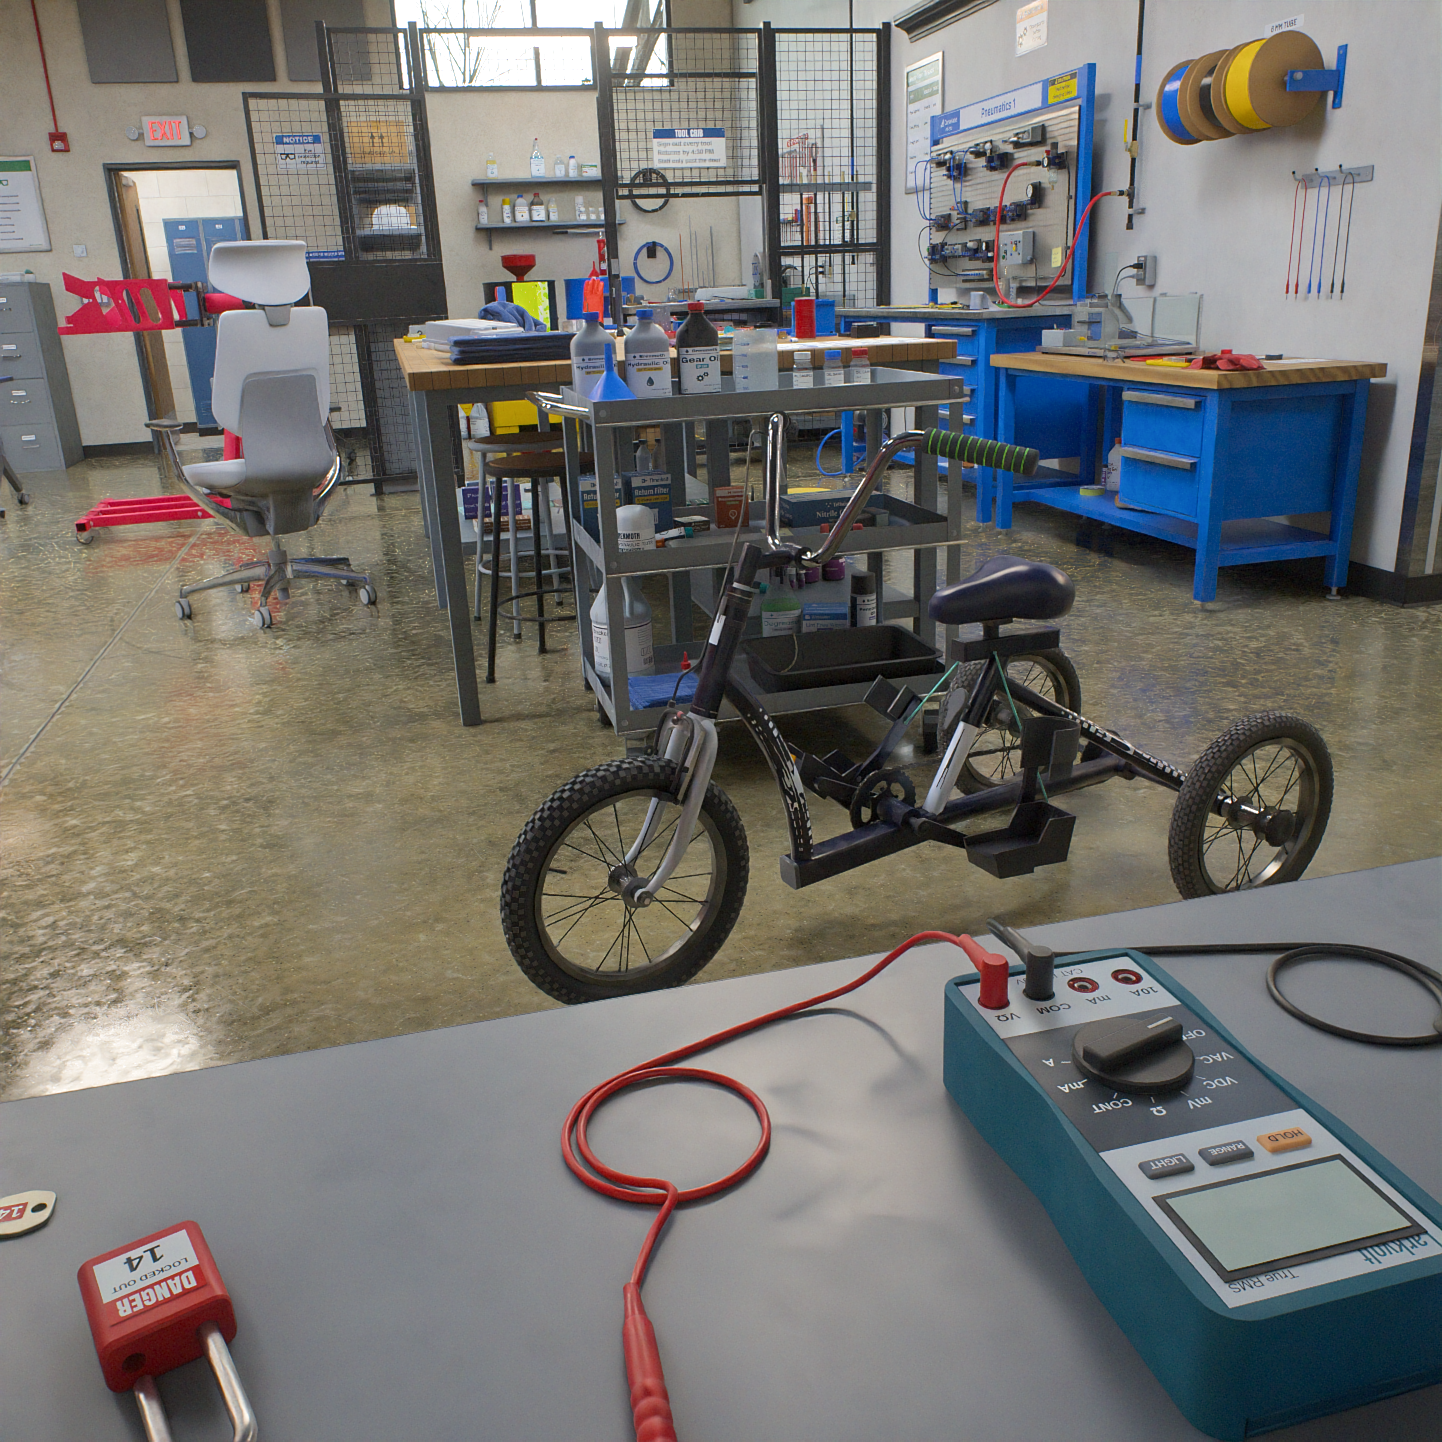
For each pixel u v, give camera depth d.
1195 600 4.203
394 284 6.938
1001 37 6.039
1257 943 0.587
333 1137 0.486
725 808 1.925
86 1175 0.470
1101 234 5.416
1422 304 3.790
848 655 3.175
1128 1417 0.351
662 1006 0.565
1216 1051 0.445
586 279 9.922
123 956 2.188
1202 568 3.988
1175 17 4.754
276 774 3.012
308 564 4.655
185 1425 0.362
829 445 8.657
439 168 9.985
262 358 4.218
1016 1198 0.437
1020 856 2.056
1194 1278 0.344
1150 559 4.826
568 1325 0.392
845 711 3.272
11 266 9.462
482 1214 0.441
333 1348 0.387
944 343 3.265
